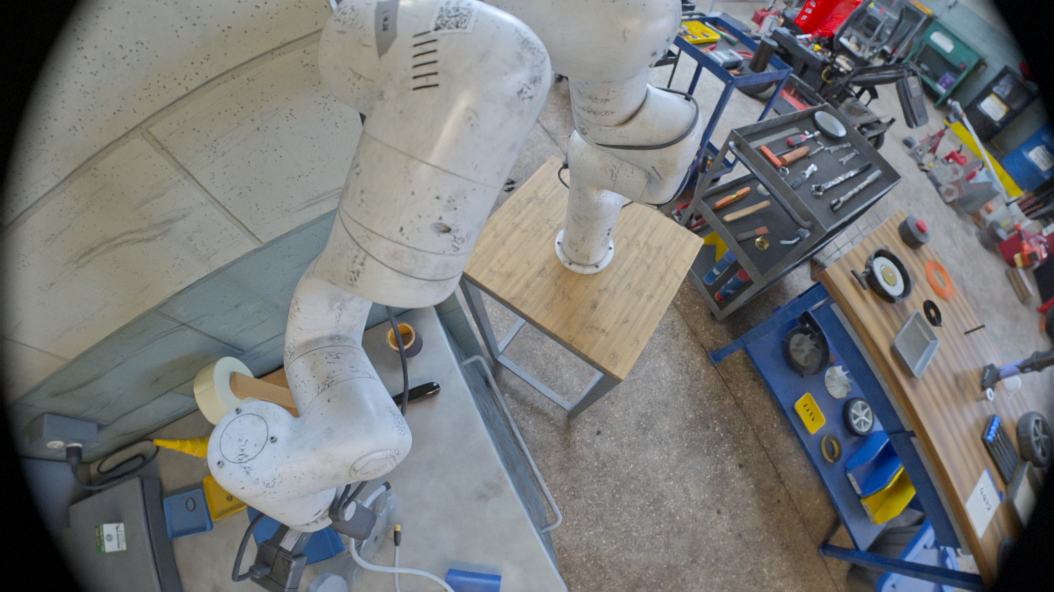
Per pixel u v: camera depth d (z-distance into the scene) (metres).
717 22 1.455
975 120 2.427
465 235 0.183
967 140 2.580
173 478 0.508
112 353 0.339
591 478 1.339
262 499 0.188
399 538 0.496
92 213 0.207
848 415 1.186
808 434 1.200
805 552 1.147
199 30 0.169
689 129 0.327
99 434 0.443
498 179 0.177
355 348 0.281
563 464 1.364
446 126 0.143
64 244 0.203
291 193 0.340
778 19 2.094
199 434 0.554
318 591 0.373
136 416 0.476
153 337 0.370
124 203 0.225
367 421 0.223
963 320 0.722
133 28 0.137
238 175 0.286
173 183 0.247
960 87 2.685
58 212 0.181
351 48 0.146
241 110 0.239
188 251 0.313
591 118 0.352
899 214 0.893
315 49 0.234
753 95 2.496
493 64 0.135
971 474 0.530
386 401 0.251
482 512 0.529
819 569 1.105
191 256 0.321
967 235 1.959
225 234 0.329
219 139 0.246
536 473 0.641
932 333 0.680
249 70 0.217
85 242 0.219
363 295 0.177
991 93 2.137
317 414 0.220
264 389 0.496
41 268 0.197
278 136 0.280
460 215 0.171
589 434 1.417
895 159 2.292
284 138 0.285
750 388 1.487
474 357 0.740
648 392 1.490
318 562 0.475
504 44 0.134
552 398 1.351
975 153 2.544
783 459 1.339
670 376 1.520
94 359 0.323
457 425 0.591
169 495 0.492
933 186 2.186
